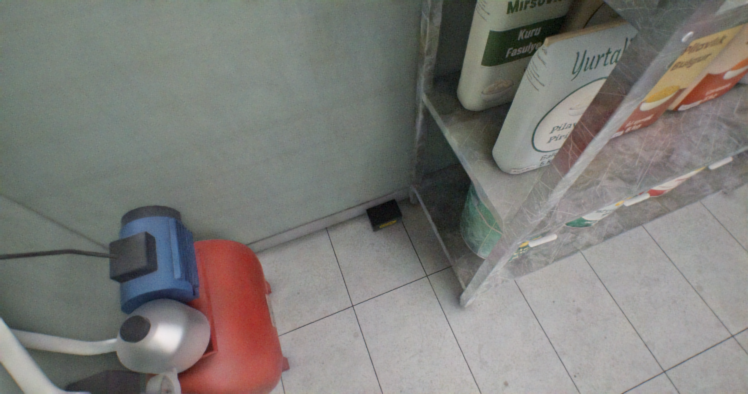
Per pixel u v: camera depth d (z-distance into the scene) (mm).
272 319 1054
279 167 1058
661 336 1253
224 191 1053
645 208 1319
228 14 650
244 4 646
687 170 816
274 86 816
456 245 1257
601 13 779
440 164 1417
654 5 323
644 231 1447
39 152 731
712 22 322
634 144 853
